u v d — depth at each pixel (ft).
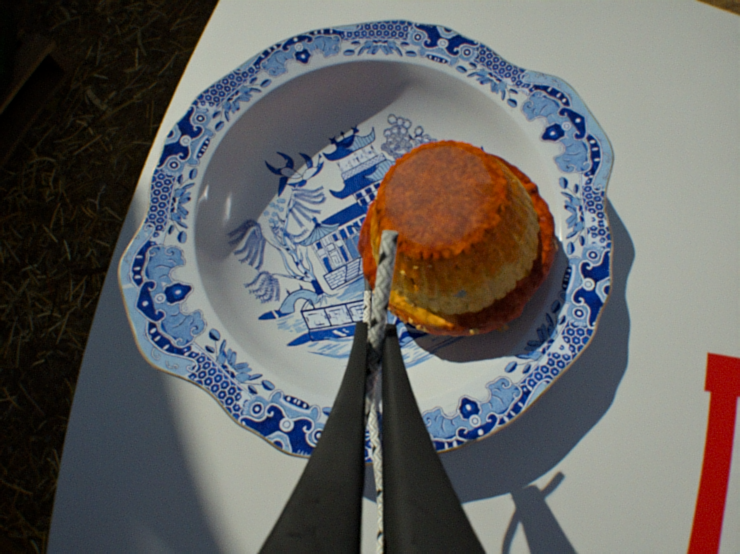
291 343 0.688
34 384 3.179
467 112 0.760
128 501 0.692
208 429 0.727
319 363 0.675
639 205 0.829
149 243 0.636
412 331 0.726
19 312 3.332
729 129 0.882
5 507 2.905
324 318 0.734
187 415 0.733
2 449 3.030
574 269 0.635
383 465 0.281
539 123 0.697
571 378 0.746
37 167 3.686
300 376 0.631
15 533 2.853
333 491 0.221
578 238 0.647
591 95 0.895
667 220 0.821
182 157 0.679
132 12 4.156
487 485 0.703
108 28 4.108
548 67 0.912
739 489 0.681
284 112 0.761
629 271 0.795
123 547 0.669
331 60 0.735
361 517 0.215
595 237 0.640
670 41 0.947
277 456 0.717
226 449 0.719
